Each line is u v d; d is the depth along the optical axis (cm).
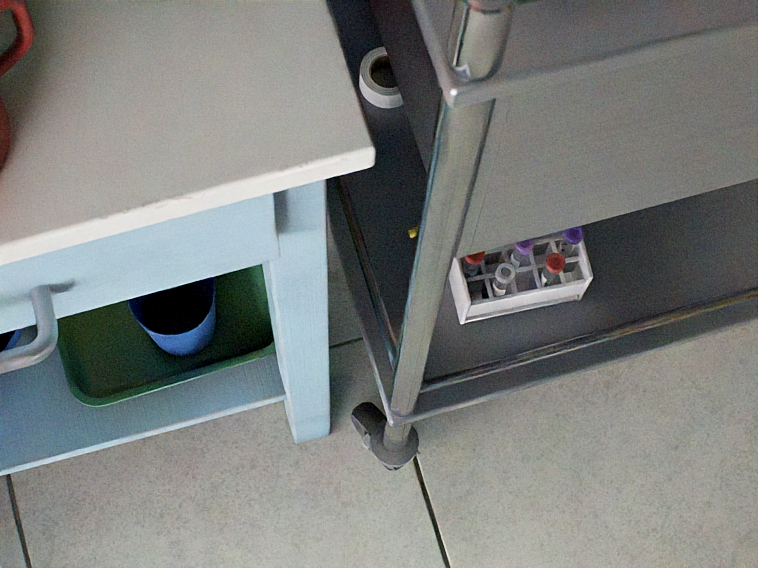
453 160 60.2
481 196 68.3
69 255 67.0
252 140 64.6
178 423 117.4
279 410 136.1
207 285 114.4
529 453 135.5
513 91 53.8
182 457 134.3
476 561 132.0
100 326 119.6
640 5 54.0
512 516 133.5
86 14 66.5
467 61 51.3
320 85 65.7
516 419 136.6
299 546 132.0
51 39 66.1
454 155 59.7
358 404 136.6
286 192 71.8
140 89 65.3
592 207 75.2
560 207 73.6
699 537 133.4
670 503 134.4
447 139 58.4
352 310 139.6
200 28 66.5
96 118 64.8
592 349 113.0
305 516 132.9
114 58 65.8
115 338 119.3
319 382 113.4
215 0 67.0
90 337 119.2
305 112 65.2
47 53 65.8
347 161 65.0
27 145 64.2
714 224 116.9
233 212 68.1
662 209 117.2
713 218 117.1
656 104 63.0
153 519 132.3
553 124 61.7
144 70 65.6
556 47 53.3
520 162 65.2
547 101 59.0
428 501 134.0
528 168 66.3
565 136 63.6
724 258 115.9
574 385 137.9
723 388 138.2
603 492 134.5
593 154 67.1
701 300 114.7
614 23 53.7
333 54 66.2
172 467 134.0
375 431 126.1
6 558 130.5
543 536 133.0
